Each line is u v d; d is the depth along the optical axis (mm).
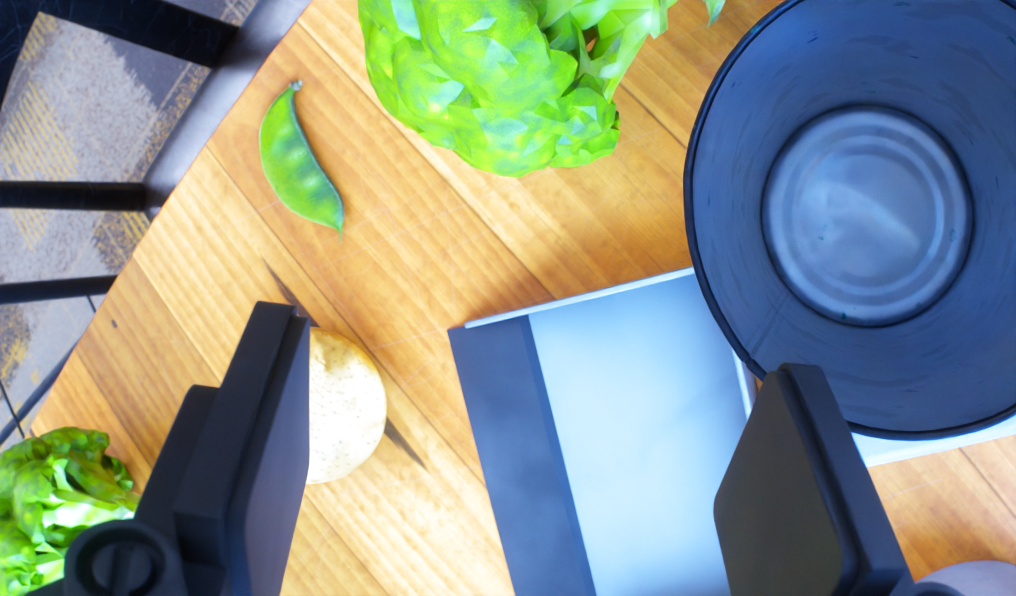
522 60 263
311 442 392
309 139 446
